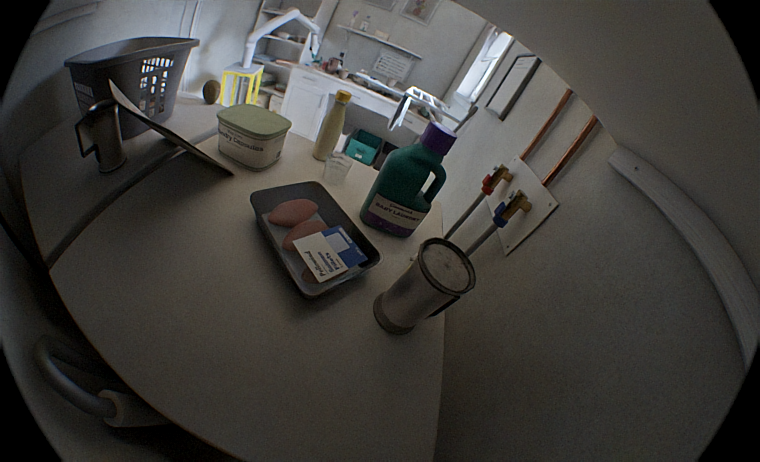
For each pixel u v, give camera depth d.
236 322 0.242
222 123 0.384
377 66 2.236
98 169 0.222
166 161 0.374
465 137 1.037
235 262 0.298
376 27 1.939
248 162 0.432
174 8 0.712
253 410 0.175
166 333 0.179
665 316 0.091
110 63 0.138
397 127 2.667
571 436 0.117
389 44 1.977
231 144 0.411
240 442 0.138
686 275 0.078
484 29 1.694
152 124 0.205
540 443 0.146
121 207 0.230
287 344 0.255
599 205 0.246
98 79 0.142
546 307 0.281
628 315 0.142
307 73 1.911
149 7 0.274
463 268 0.283
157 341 0.164
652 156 0.128
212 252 0.289
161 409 0.112
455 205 0.827
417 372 0.295
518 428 0.193
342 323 0.310
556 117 0.407
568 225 0.302
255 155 0.422
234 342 0.223
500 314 0.375
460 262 0.290
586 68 0.125
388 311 0.317
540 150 0.444
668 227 0.117
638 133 0.128
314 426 0.191
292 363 0.239
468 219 0.682
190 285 0.238
